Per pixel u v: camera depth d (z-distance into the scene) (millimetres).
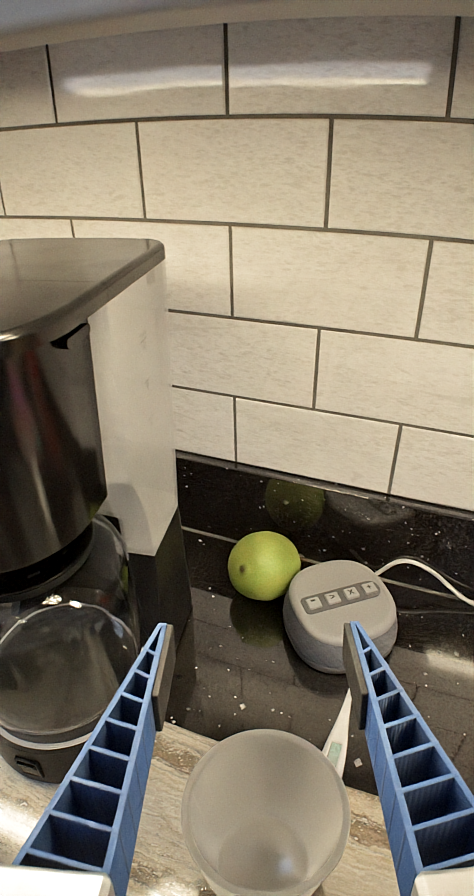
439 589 514
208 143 384
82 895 90
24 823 344
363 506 495
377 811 349
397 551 508
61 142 424
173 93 373
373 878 313
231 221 410
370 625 436
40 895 90
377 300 400
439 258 368
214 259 431
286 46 331
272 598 491
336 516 513
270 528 555
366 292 400
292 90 345
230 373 484
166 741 398
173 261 446
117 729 136
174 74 365
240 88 355
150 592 409
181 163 399
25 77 403
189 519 594
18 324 211
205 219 416
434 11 62
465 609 499
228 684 441
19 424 233
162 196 419
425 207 354
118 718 145
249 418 502
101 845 109
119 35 362
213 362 484
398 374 425
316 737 400
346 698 422
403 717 142
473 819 107
